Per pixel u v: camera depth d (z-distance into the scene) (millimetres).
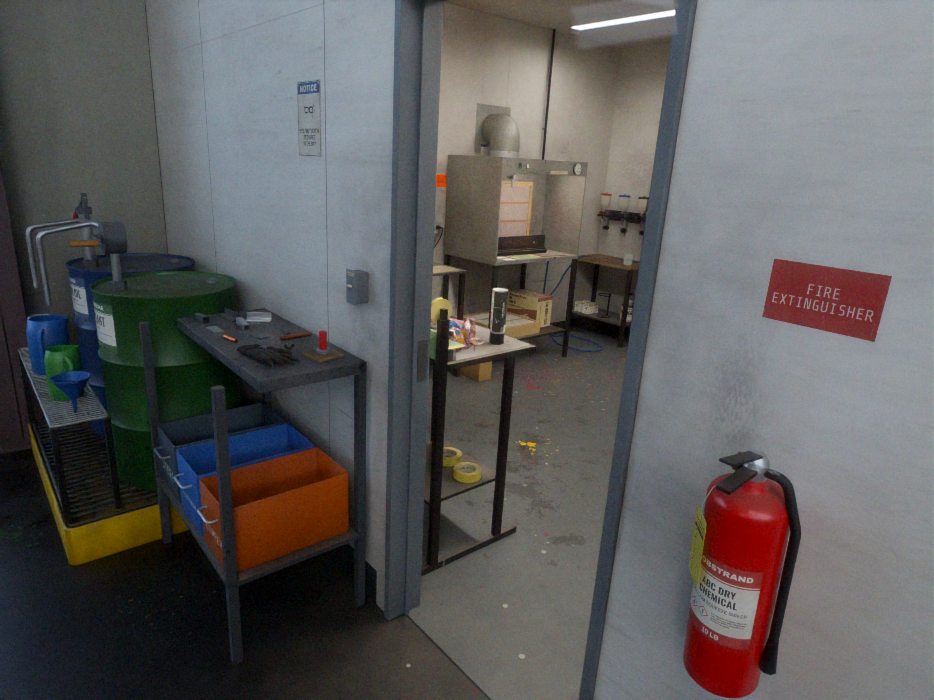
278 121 2355
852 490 971
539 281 5973
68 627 2142
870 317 915
